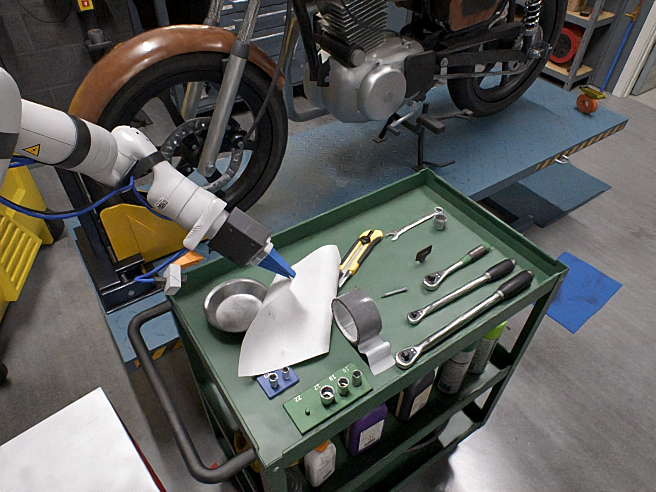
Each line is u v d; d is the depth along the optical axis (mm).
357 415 755
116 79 1034
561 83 3577
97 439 825
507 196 2553
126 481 776
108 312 1254
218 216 762
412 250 1051
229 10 2656
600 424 1641
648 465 1543
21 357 1799
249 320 892
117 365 1780
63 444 818
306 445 705
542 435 1610
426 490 1478
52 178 2619
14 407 1654
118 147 708
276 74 1148
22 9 2682
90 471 787
